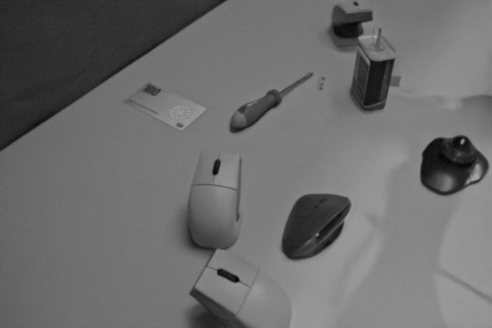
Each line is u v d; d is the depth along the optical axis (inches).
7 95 29.86
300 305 22.39
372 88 30.79
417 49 37.61
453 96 33.25
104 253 24.78
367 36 31.31
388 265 23.79
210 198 23.43
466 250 24.28
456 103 32.69
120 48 36.15
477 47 37.57
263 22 41.31
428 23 40.40
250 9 43.04
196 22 41.64
